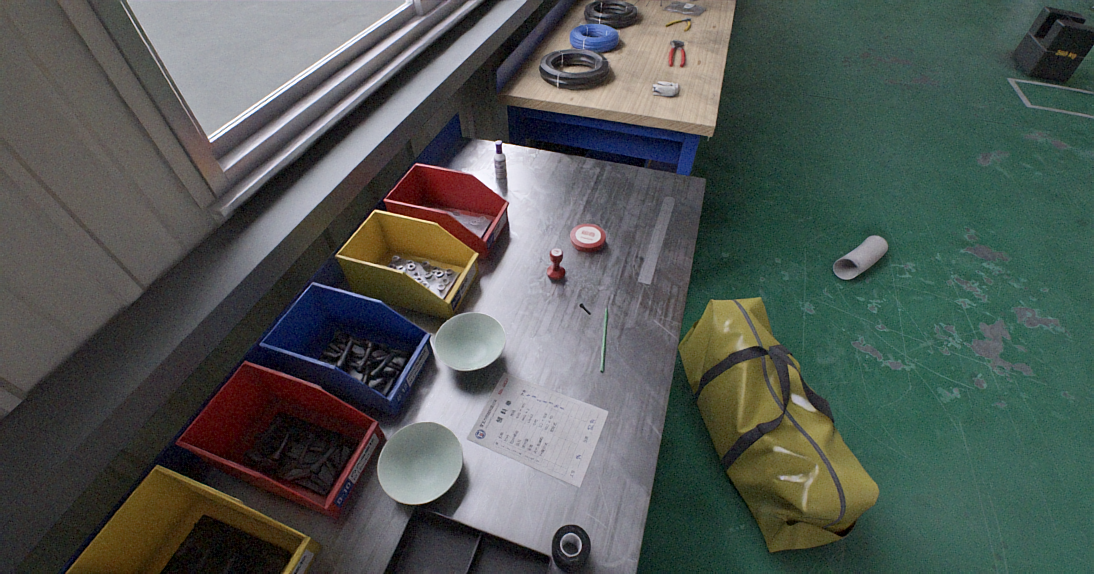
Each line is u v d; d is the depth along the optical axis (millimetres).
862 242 2299
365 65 1182
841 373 1818
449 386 876
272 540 701
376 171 1113
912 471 1565
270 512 732
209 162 845
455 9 1526
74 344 725
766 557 1407
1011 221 2386
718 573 1382
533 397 857
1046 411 1695
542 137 1833
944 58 3678
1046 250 2244
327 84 1105
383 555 690
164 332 742
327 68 1116
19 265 638
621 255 1093
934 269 2172
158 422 899
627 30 1986
